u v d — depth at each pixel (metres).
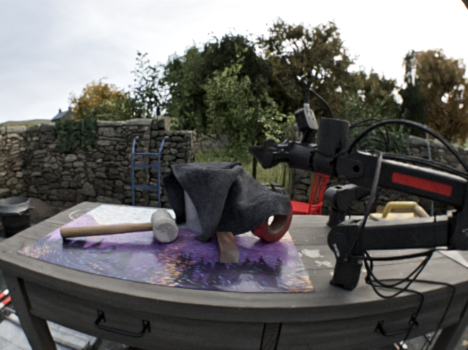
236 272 0.576
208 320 0.499
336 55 23.289
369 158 0.430
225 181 0.752
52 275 0.485
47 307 0.546
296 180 3.633
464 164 0.259
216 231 0.756
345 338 0.482
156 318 0.510
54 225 0.786
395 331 0.429
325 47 23.466
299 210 2.771
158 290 0.490
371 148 3.450
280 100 26.160
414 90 18.755
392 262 0.574
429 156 3.276
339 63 21.716
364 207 3.570
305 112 0.534
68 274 0.502
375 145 3.456
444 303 0.447
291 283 0.522
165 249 0.685
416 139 3.395
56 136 3.920
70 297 0.528
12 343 0.913
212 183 0.754
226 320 0.456
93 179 3.907
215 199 0.741
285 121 30.954
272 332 0.496
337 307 0.433
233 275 0.562
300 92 24.999
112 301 0.474
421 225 0.361
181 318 0.504
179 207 0.877
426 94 21.215
